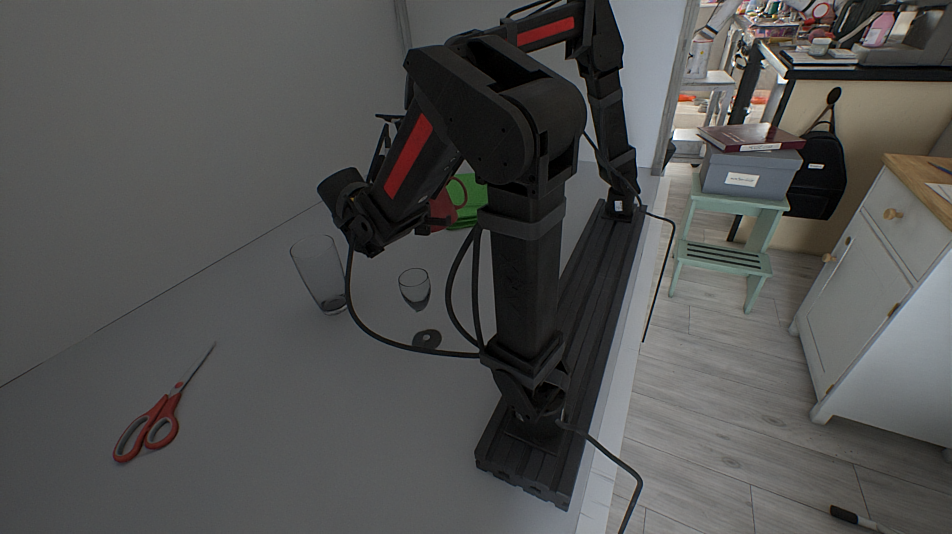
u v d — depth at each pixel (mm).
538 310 341
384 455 493
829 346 1235
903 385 1052
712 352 1512
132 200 737
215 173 863
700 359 1488
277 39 927
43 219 634
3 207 593
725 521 1041
